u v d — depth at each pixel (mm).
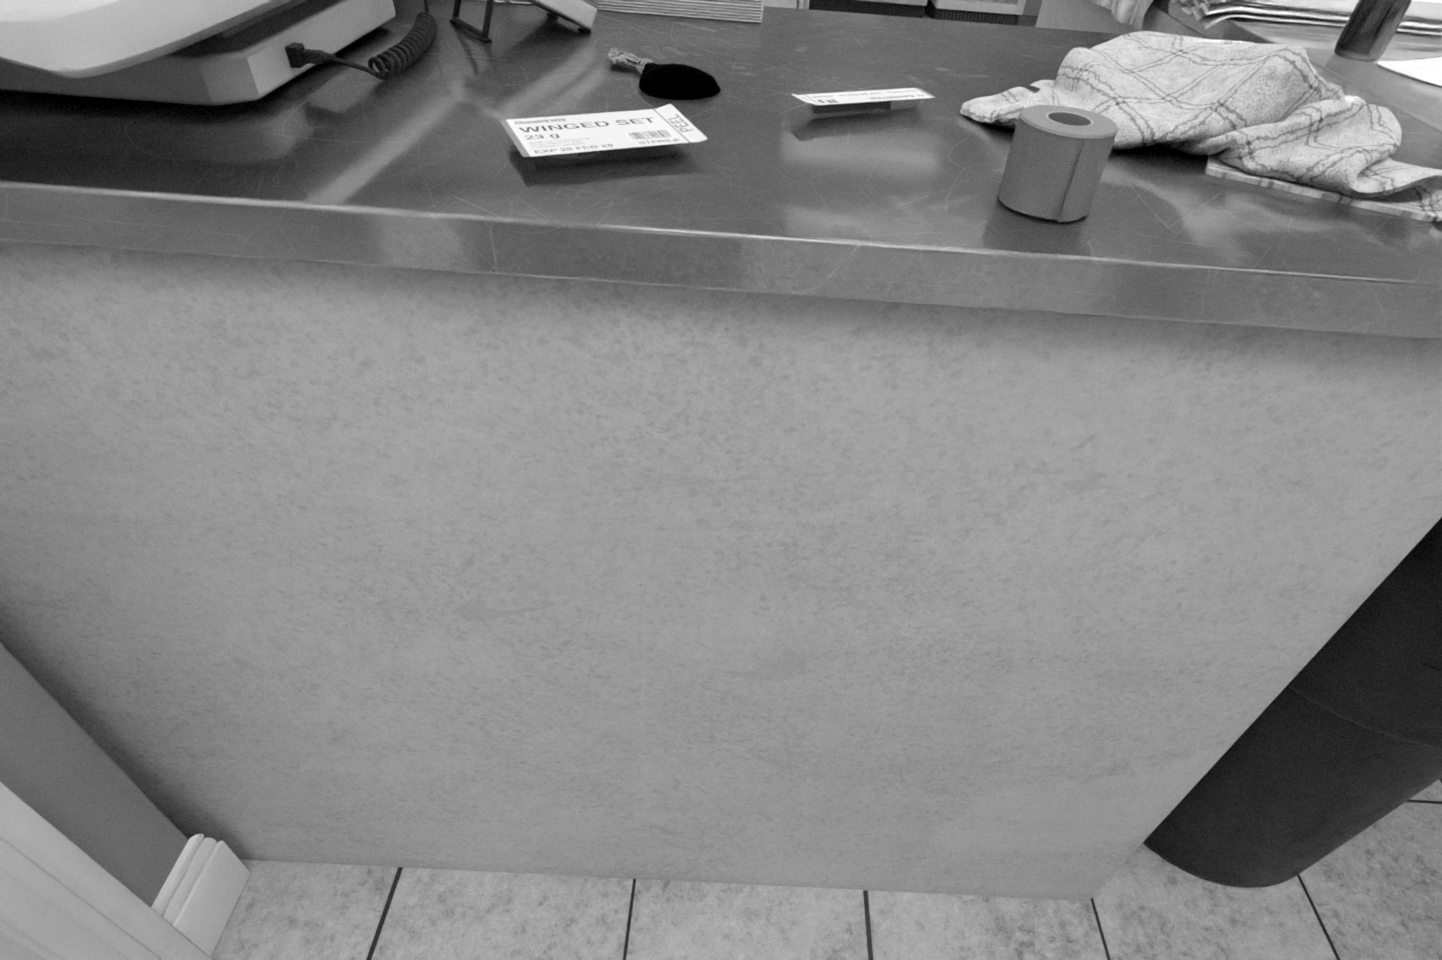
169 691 767
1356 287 440
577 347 492
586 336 487
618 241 432
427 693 759
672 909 1023
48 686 766
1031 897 1059
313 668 735
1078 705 747
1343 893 1093
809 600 652
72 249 455
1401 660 750
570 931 996
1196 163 566
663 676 731
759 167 505
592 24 728
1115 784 847
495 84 600
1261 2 984
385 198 433
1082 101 593
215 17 444
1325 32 969
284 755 846
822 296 452
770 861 1000
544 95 587
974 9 5038
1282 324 457
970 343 484
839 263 437
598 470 561
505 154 494
